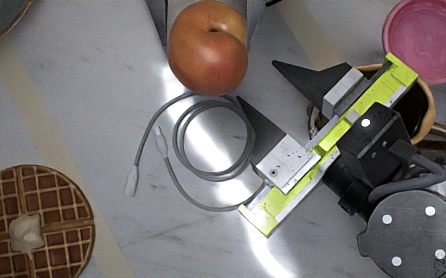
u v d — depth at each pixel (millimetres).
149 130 741
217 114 747
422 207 364
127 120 748
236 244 729
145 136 739
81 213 724
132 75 754
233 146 742
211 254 728
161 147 730
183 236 731
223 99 749
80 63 757
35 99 753
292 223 730
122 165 742
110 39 760
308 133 742
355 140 369
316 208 732
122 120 748
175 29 514
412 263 365
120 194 738
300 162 451
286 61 753
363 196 431
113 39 760
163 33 503
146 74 754
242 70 513
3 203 722
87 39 761
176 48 503
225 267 726
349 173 439
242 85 751
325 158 440
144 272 727
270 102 748
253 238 729
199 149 743
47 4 767
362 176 385
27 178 728
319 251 726
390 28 739
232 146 742
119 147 745
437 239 360
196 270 726
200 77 501
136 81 753
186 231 732
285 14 760
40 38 762
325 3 761
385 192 370
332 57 752
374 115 374
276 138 462
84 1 767
